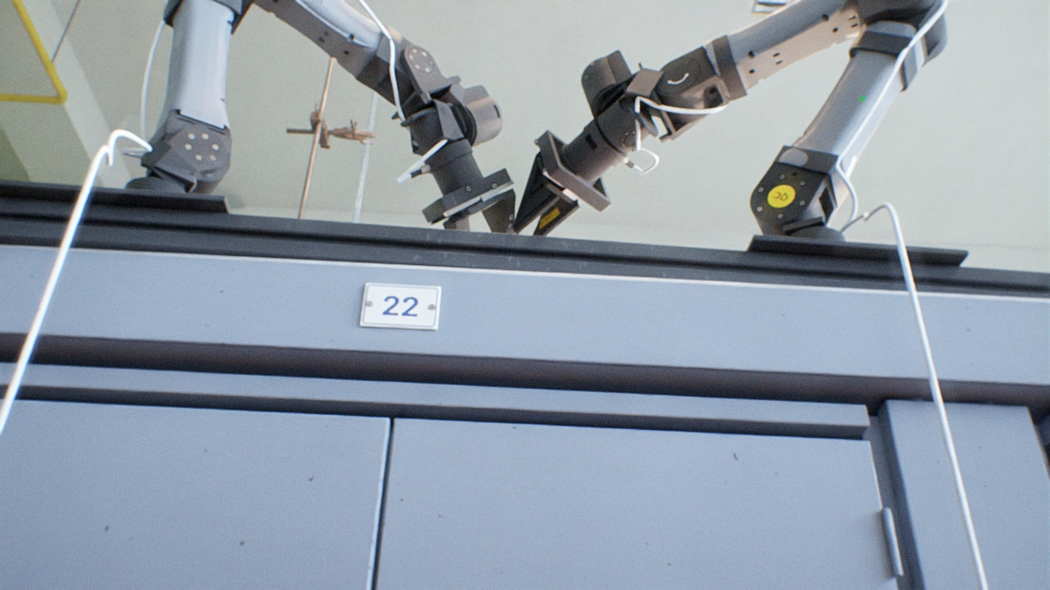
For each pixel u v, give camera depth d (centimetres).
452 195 111.3
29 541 64.6
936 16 94.7
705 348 72.9
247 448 69.1
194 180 85.9
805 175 91.5
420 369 73.6
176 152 85.0
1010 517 69.2
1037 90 451.5
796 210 89.9
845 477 70.3
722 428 73.9
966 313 76.0
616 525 67.4
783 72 446.5
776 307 75.4
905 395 74.9
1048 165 495.5
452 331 72.6
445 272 75.6
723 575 65.8
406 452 69.6
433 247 77.7
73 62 448.5
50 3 423.2
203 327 71.7
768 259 79.0
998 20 417.4
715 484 69.5
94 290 73.0
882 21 96.3
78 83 454.8
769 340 73.6
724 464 70.4
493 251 78.0
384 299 73.6
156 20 431.0
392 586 64.2
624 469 69.7
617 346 72.6
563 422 77.1
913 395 74.8
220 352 72.2
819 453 71.3
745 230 549.5
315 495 67.4
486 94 119.7
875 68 94.3
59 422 69.5
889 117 469.4
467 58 444.8
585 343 72.6
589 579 65.1
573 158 111.5
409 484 68.3
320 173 517.6
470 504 67.7
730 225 545.9
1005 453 72.1
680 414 72.5
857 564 66.7
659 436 71.4
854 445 71.8
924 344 67.0
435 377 74.6
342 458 69.1
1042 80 446.1
